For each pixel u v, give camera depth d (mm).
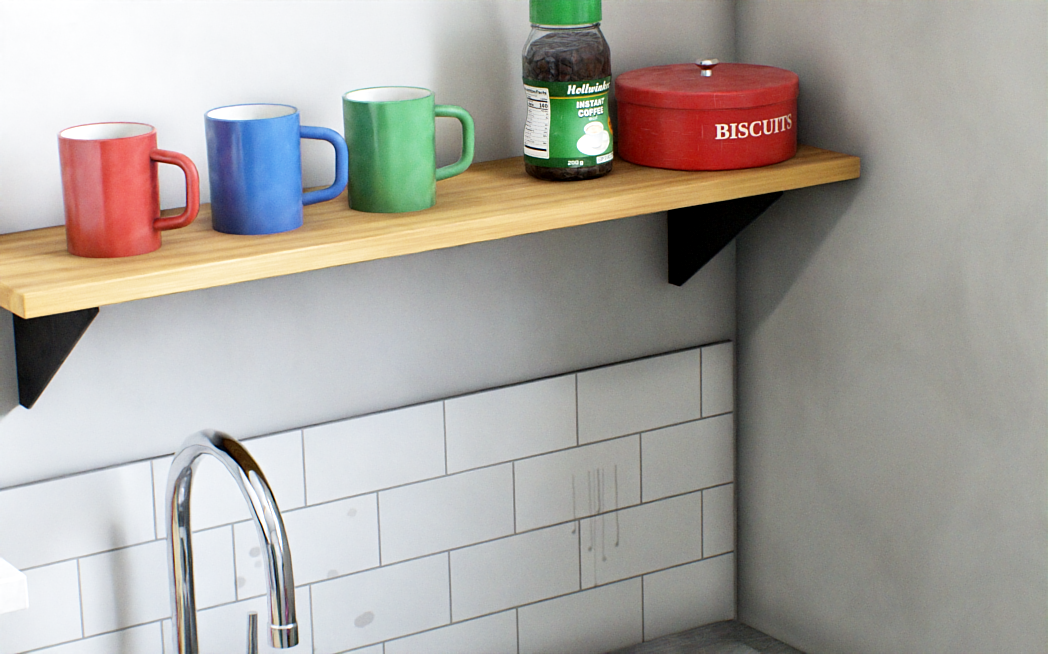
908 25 2311
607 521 2554
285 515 2349
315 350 2340
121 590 2272
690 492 2605
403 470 2409
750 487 2627
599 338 2513
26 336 2148
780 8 2462
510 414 2464
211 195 2135
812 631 2576
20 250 2086
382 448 2392
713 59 2375
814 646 2577
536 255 2452
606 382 2519
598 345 2514
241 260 2041
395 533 2419
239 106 2165
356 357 2365
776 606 2621
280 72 2263
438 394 2423
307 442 2346
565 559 2535
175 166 2226
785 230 2510
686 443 2589
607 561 2564
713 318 2586
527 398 2471
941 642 2409
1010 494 2295
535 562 2515
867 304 2422
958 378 2330
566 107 2280
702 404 2591
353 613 2411
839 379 2476
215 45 2224
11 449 2195
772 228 2527
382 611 2428
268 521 2065
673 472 2588
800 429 2540
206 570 2315
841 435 2487
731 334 2603
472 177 2324
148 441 2265
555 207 2197
